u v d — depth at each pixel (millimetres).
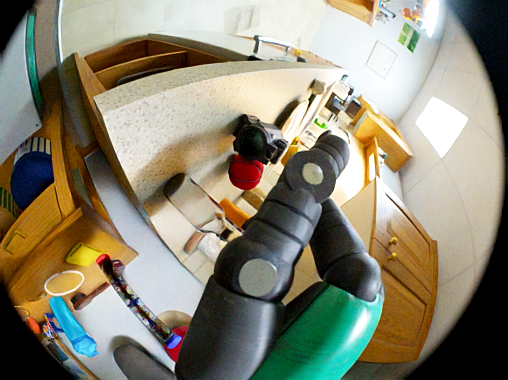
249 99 214
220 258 51
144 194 153
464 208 299
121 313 327
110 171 684
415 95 1592
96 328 228
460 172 432
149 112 104
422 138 1207
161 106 109
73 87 453
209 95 146
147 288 432
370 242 411
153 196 169
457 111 501
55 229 158
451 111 617
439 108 875
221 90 155
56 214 184
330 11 1786
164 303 416
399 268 334
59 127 312
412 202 1027
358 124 1697
